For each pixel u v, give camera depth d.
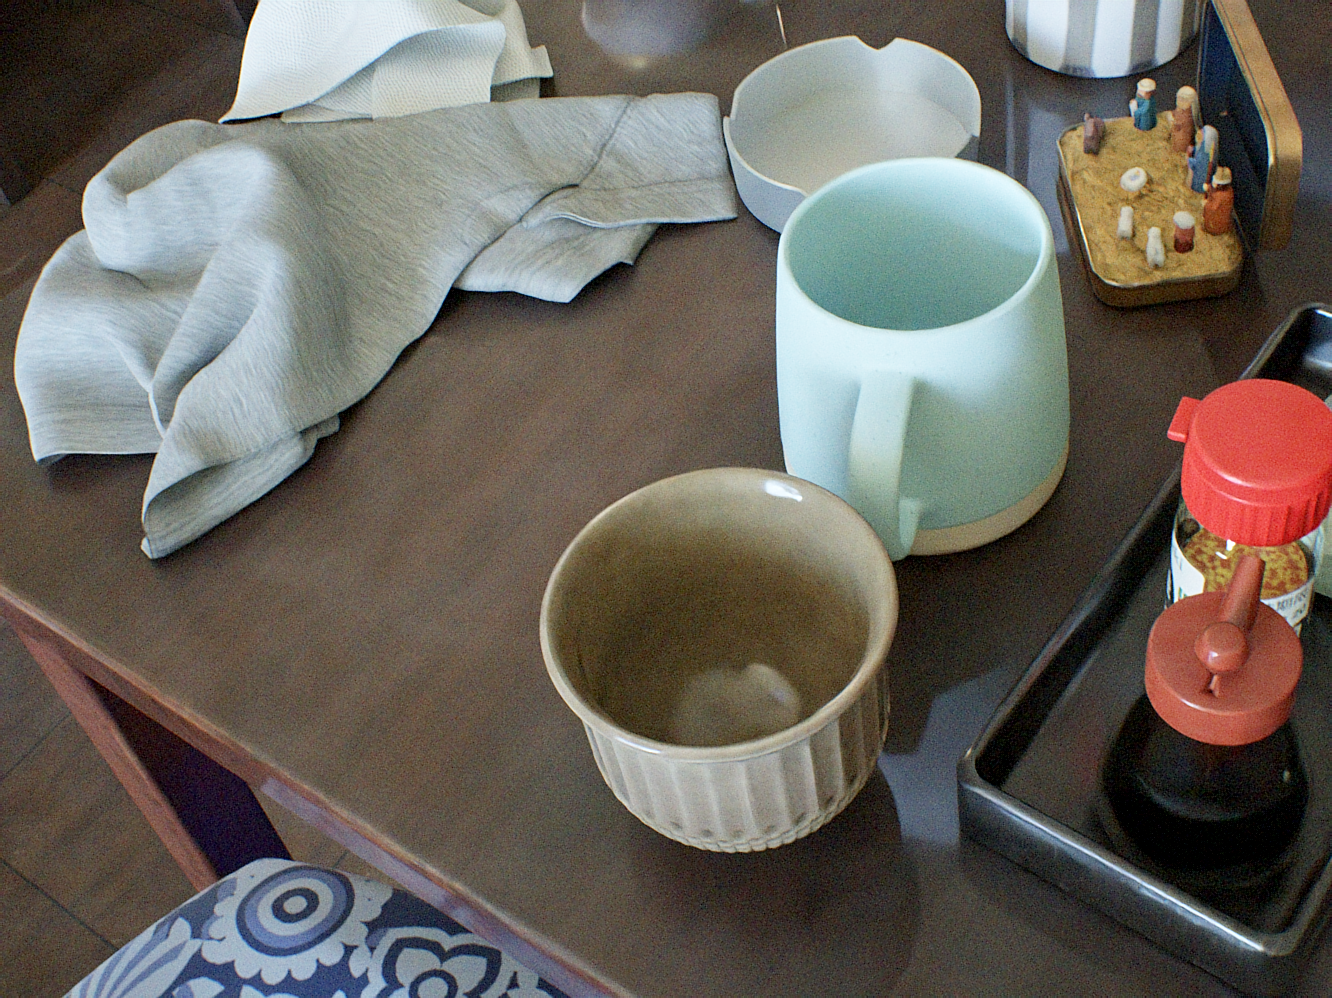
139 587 0.603
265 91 0.776
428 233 0.682
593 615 0.484
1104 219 0.638
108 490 0.637
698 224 0.688
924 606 0.550
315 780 0.539
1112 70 0.709
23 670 1.509
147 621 0.592
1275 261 0.629
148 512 0.599
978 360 0.504
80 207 1.946
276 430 0.620
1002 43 0.738
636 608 0.504
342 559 0.598
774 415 0.614
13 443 0.661
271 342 0.628
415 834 0.521
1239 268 0.613
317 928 0.751
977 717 0.521
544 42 0.787
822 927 0.483
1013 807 0.466
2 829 1.401
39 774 1.432
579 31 0.789
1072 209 0.655
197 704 0.566
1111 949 0.467
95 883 1.354
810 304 0.510
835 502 0.473
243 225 0.649
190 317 0.639
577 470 0.610
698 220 0.686
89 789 1.415
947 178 0.550
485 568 0.586
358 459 0.629
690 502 0.488
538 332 0.660
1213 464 0.446
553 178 0.698
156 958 0.757
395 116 0.733
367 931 0.750
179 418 0.618
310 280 0.641
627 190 0.701
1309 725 0.496
